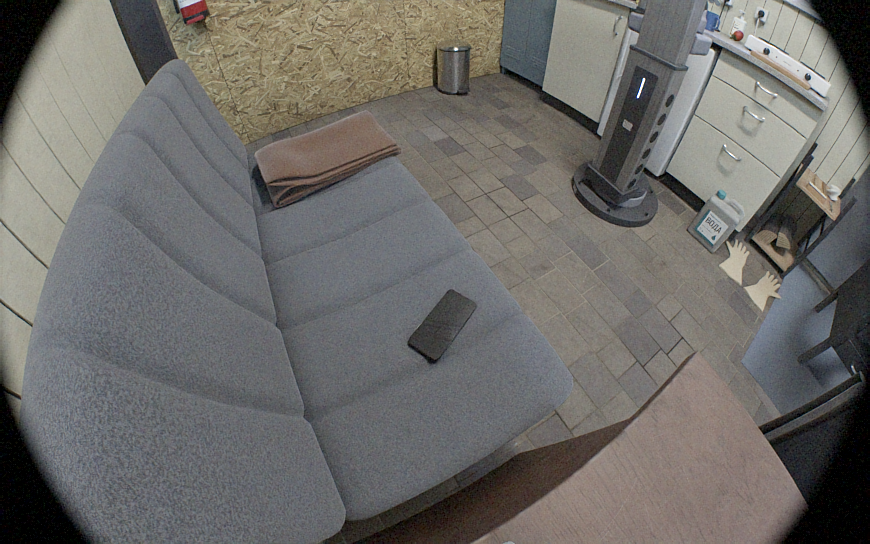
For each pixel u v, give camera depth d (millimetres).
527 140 1815
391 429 502
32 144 238
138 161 347
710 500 164
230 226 621
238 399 356
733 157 1074
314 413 517
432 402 535
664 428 211
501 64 2435
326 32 1670
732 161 1114
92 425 135
